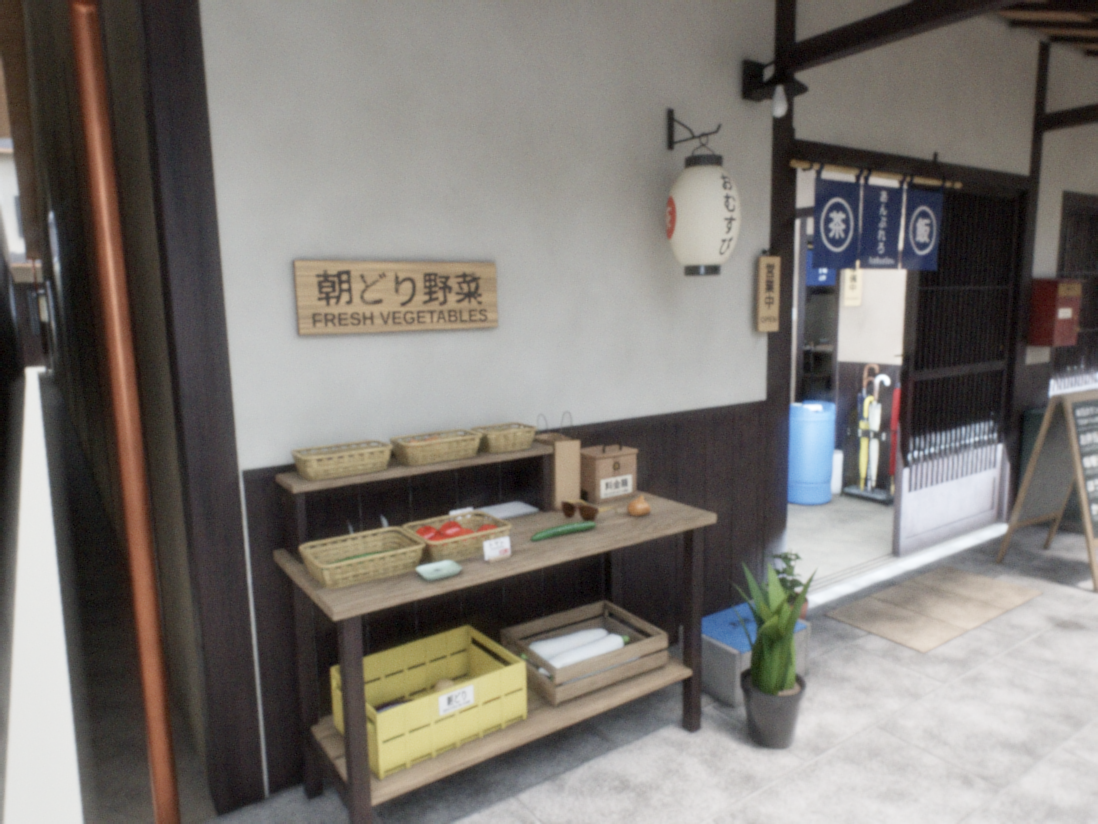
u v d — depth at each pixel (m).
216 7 1.838
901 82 3.450
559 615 2.520
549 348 2.508
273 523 2.051
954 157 3.770
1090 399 3.587
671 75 2.675
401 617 2.304
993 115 3.935
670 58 2.663
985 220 4.063
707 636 2.639
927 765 2.219
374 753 1.862
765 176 3.008
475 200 2.292
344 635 1.692
